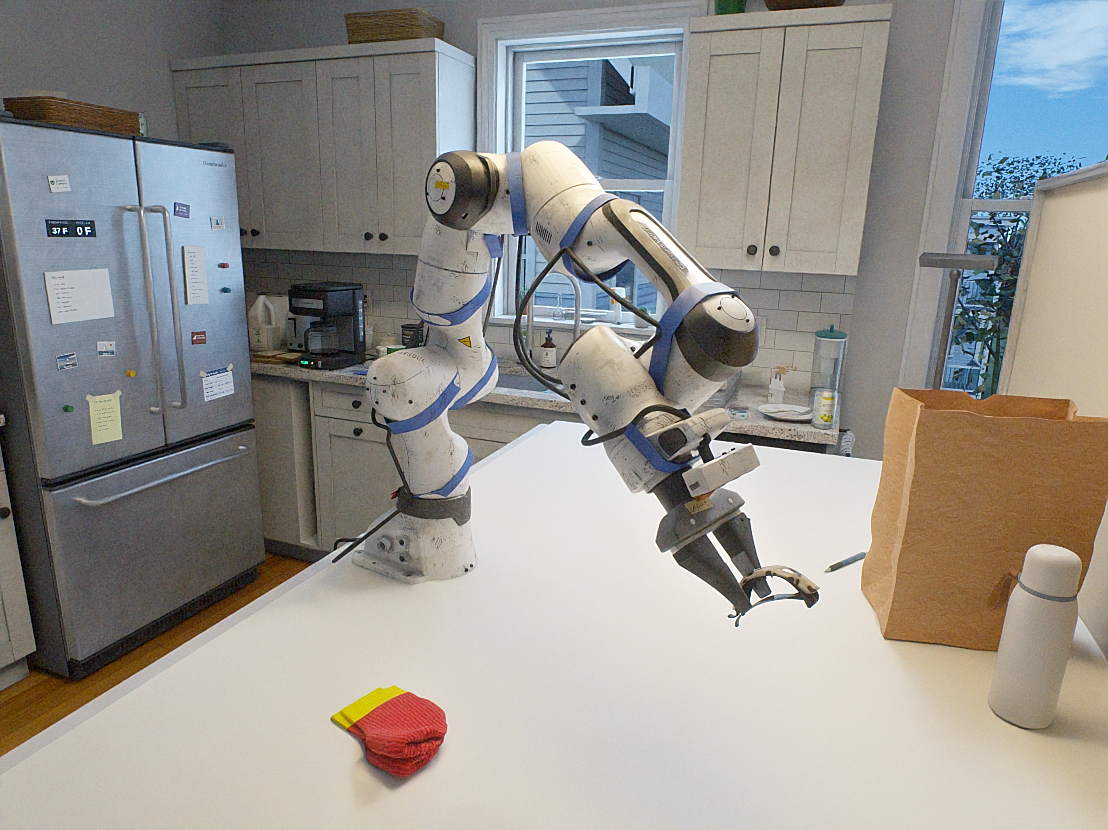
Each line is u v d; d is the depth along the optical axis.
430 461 1.182
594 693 0.933
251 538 2.949
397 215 2.955
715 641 1.061
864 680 0.976
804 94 2.302
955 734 0.872
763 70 2.323
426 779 0.778
